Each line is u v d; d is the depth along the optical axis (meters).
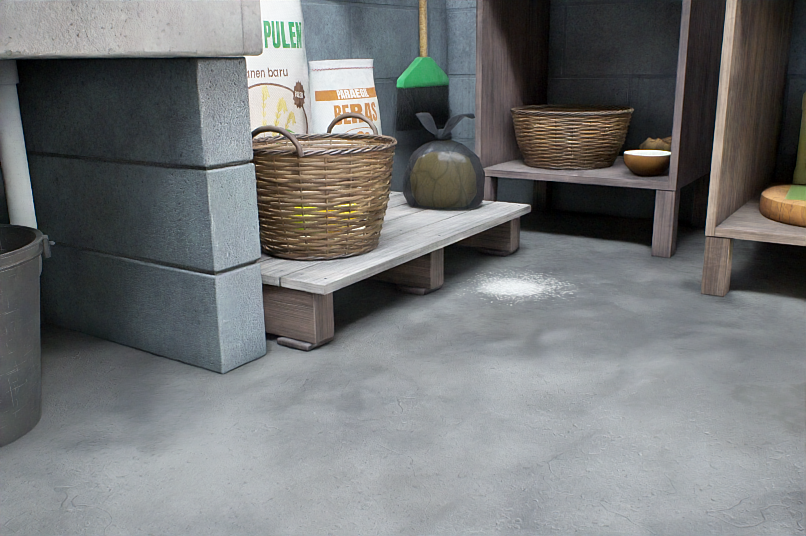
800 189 1.622
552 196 2.388
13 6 0.809
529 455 0.935
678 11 2.064
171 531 0.797
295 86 1.604
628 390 1.110
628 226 2.150
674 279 1.644
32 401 1.015
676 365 1.195
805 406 1.051
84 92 1.214
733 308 1.454
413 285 1.581
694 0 1.676
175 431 1.010
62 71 1.233
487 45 1.971
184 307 1.201
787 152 1.998
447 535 0.782
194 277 1.171
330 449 0.957
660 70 2.125
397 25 2.236
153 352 1.273
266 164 1.310
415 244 1.477
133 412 1.067
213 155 1.110
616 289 1.582
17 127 1.204
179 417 1.050
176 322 1.221
